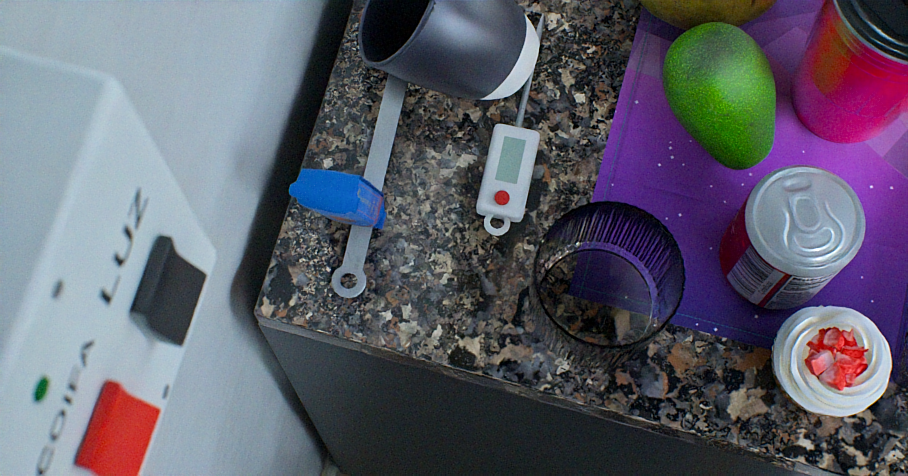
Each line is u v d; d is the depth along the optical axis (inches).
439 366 34.82
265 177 36.53
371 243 35.46
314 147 36.18
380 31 35.60
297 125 38.84
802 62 34.51
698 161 36.12
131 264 17.75
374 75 36.76
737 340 34.79
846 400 32.75
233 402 40.27
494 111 36.50
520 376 34.52
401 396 40.56
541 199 35.83
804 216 31.94
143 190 17.42
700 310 35.00
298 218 35.64
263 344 42.44
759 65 33.83
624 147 36.21
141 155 16.98
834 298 35.12
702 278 35.23
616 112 36.48
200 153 29.67
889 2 30.20
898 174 36.05
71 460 17.52
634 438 36.84
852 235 31.89
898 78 30.95
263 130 34.89
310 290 35.10
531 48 34.95
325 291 35.10
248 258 37.09
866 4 30.19
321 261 35.32
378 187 35.34
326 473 65.49
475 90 34.76
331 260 35.33
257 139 34.51
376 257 35.36
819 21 32.31
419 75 34.01
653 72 36.81
